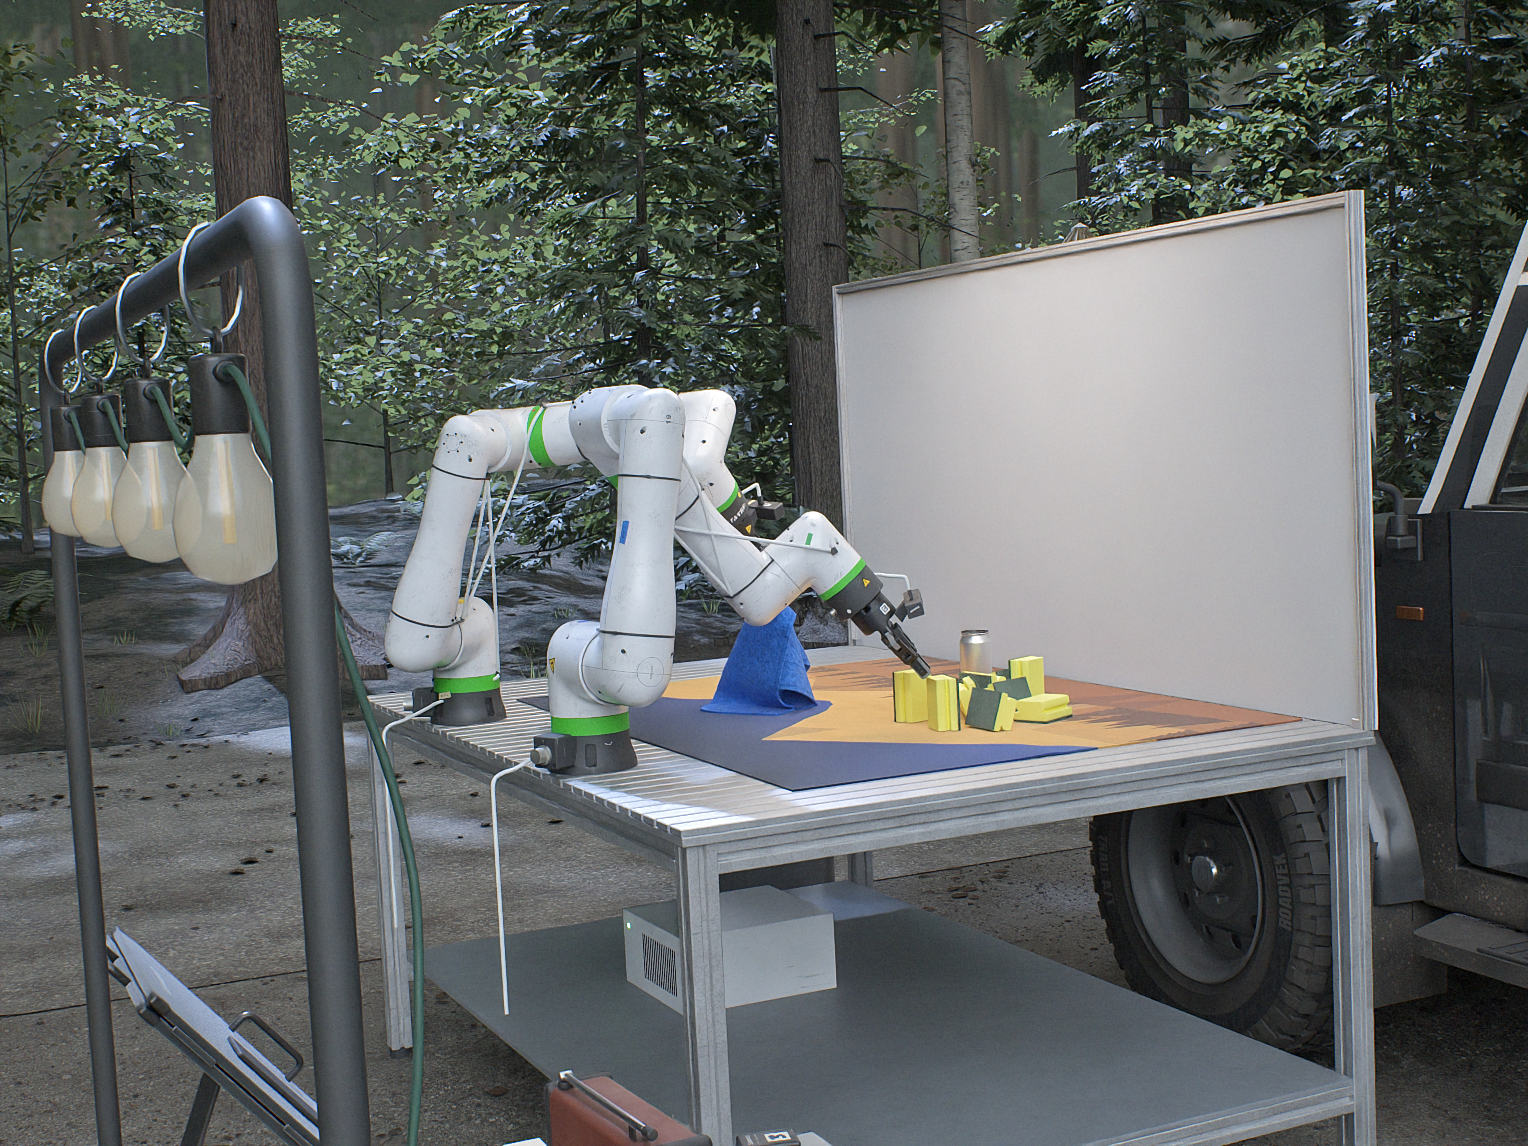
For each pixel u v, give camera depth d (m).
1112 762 3.204
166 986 2.269
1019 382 4.308
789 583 3.524
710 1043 2.891
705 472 3.688
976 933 4.512
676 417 3.207
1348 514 3.407
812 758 3.366
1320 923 3.882
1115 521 4.027
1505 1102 3.916
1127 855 4.456
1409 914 3.835
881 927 4.609
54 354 1.447
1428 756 3.760
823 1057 3.682
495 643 4.006
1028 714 3.631
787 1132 1.885
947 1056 3.651
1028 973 4.167
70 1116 4.263
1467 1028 4.387
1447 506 3.708
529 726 3.931
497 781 3.652
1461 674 3.665
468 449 3.755
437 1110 4.193
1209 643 3.782
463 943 4.652
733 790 3.125
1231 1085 3.416
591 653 3.250
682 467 3.423
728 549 3.480
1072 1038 3.719
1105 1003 3.928
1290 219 3.481
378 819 4.517
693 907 2.856
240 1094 2.142
